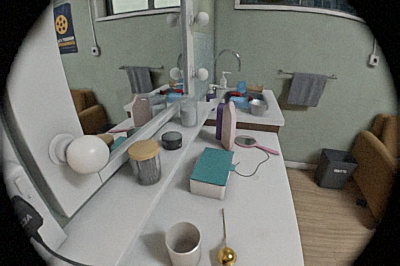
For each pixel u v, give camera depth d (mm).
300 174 1797
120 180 440
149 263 396
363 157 1384
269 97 1338
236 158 777
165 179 444
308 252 1078
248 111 1072
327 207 1401
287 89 1544
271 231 468
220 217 515
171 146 550
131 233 312
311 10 1189
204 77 827
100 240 296
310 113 1587
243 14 1351
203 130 1023
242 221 501
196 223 498
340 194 1517
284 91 1559
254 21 1356
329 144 1673
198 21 715
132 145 412
